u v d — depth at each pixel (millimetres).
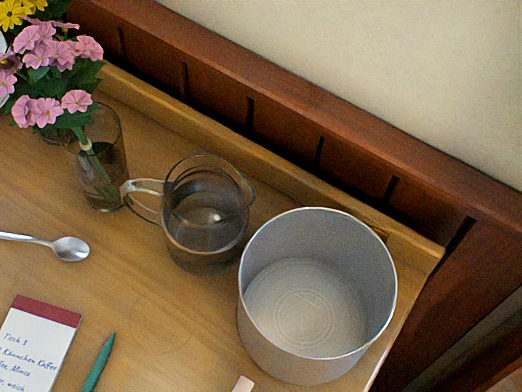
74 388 752
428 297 982
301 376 719
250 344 730
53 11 706
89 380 746
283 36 729
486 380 850
